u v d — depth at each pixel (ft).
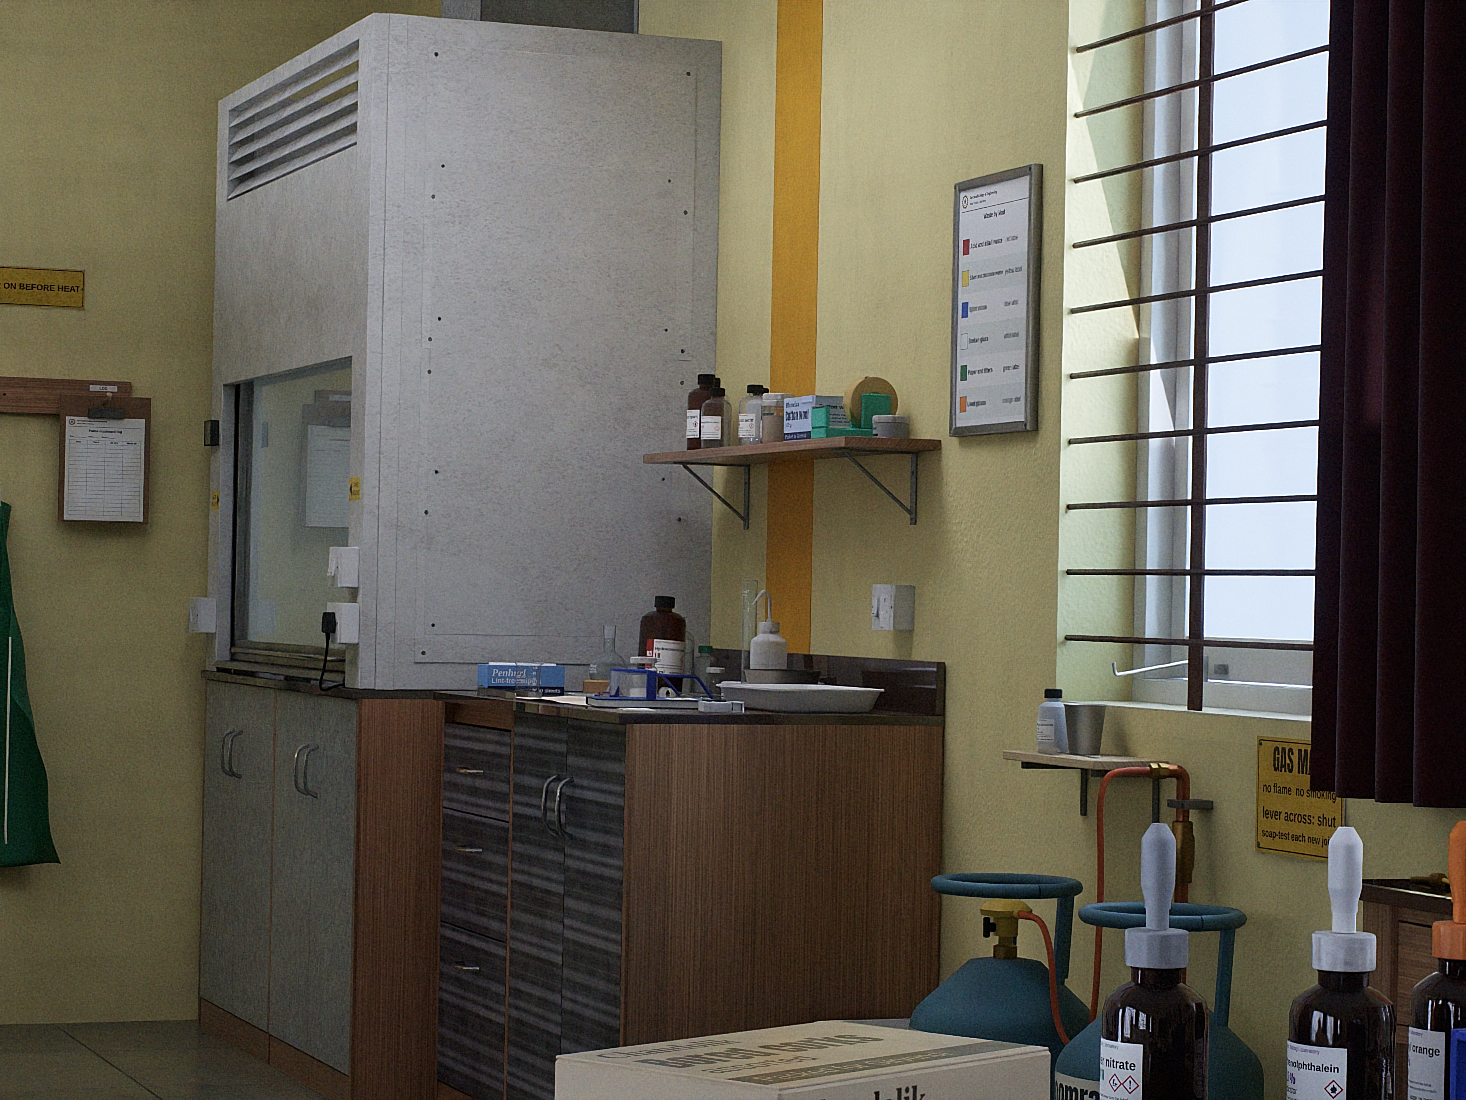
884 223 22.308
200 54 29.067
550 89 24.656
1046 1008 18.365
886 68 22.338
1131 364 20.033
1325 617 16.377
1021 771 20.242
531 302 24.595
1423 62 15.664
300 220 26.038
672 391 24.978
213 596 28.504
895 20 22.221
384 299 24.213
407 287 24.274
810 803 20.924
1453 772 15.307
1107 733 19.239
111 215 28.789
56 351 28.618
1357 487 15.920
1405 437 15.623
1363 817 16.722
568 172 24.700
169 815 28.940
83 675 28.685
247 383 28.411
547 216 24.641
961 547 21.093
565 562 24.677
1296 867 17.298
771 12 24.249
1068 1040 18.149
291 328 26.221
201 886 28.666
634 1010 20.509
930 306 21.606
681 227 25.011
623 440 24.840
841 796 20.998
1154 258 19.925
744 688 21.499
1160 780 18.649
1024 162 20.399
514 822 22.558
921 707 21.430
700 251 25.070
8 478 28.470
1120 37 19.404
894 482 22.061
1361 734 15.911
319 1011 24.947
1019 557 20.335
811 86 23.508
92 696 28.712
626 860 20.499
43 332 28.580
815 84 23.442
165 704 28.932
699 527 25.057
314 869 25.179
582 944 21.216
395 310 24.241
